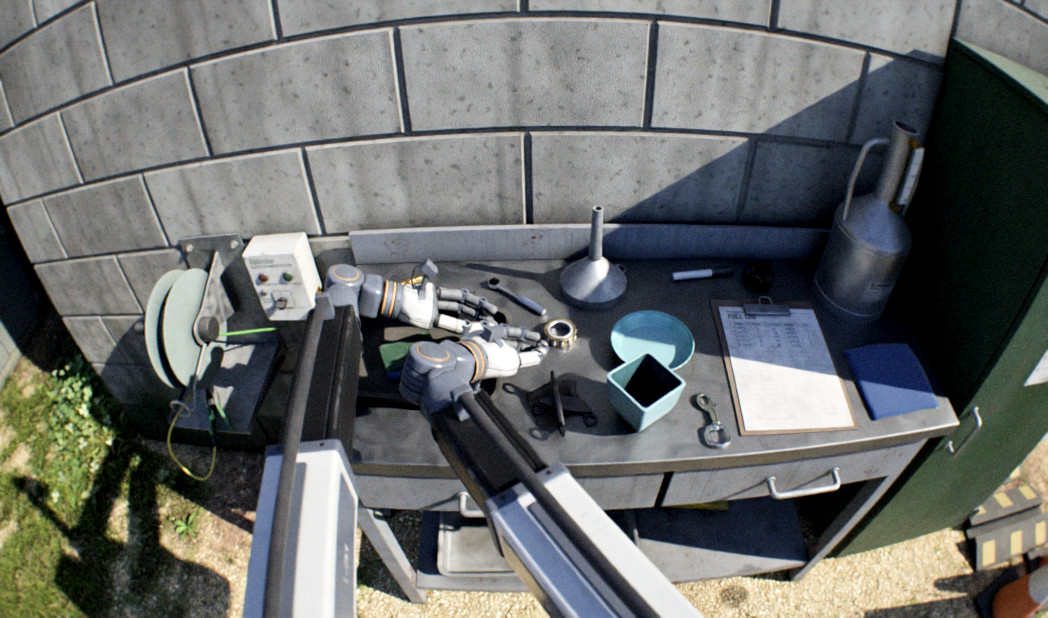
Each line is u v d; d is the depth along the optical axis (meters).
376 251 1.155
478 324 0.925
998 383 0.815
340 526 0.483
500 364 0.793
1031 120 0.612
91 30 0.762
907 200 0.881
